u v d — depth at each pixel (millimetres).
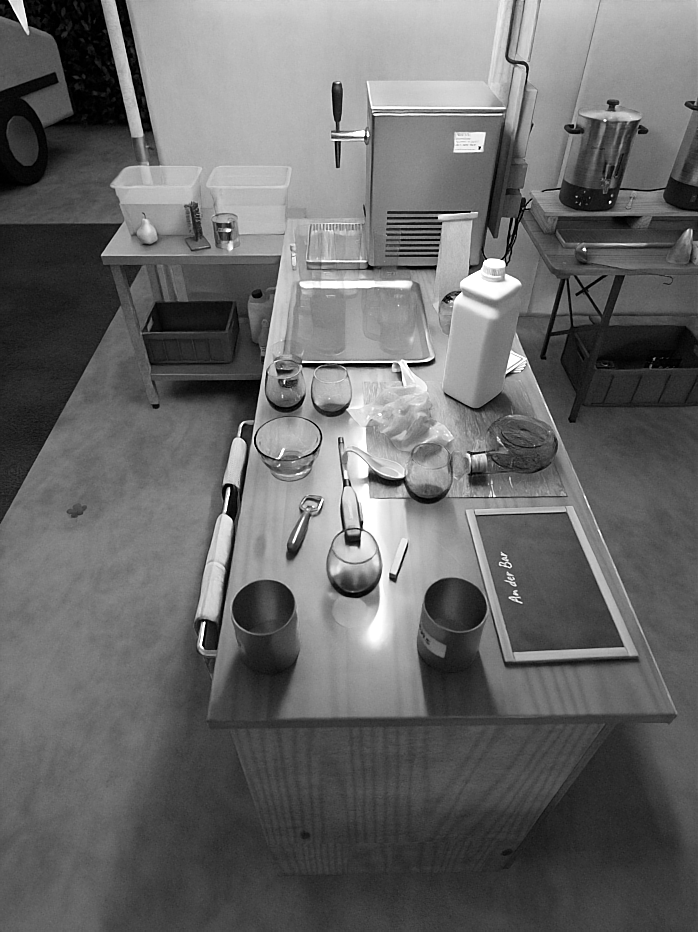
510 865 1438
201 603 1029
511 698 827
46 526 2294
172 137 2648
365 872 1458
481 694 831
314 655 873
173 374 2703
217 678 846
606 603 932
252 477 1147
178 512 2351
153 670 1862
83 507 2364
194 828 1542
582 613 920
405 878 1464
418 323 1569
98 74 6195
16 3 1717
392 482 1136
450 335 1239
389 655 874
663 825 1551
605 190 2294
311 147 2685
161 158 2706
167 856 1496
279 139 2660
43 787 1613
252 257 2293
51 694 1804
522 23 1676
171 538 2253
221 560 1104
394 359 1427
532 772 1008
